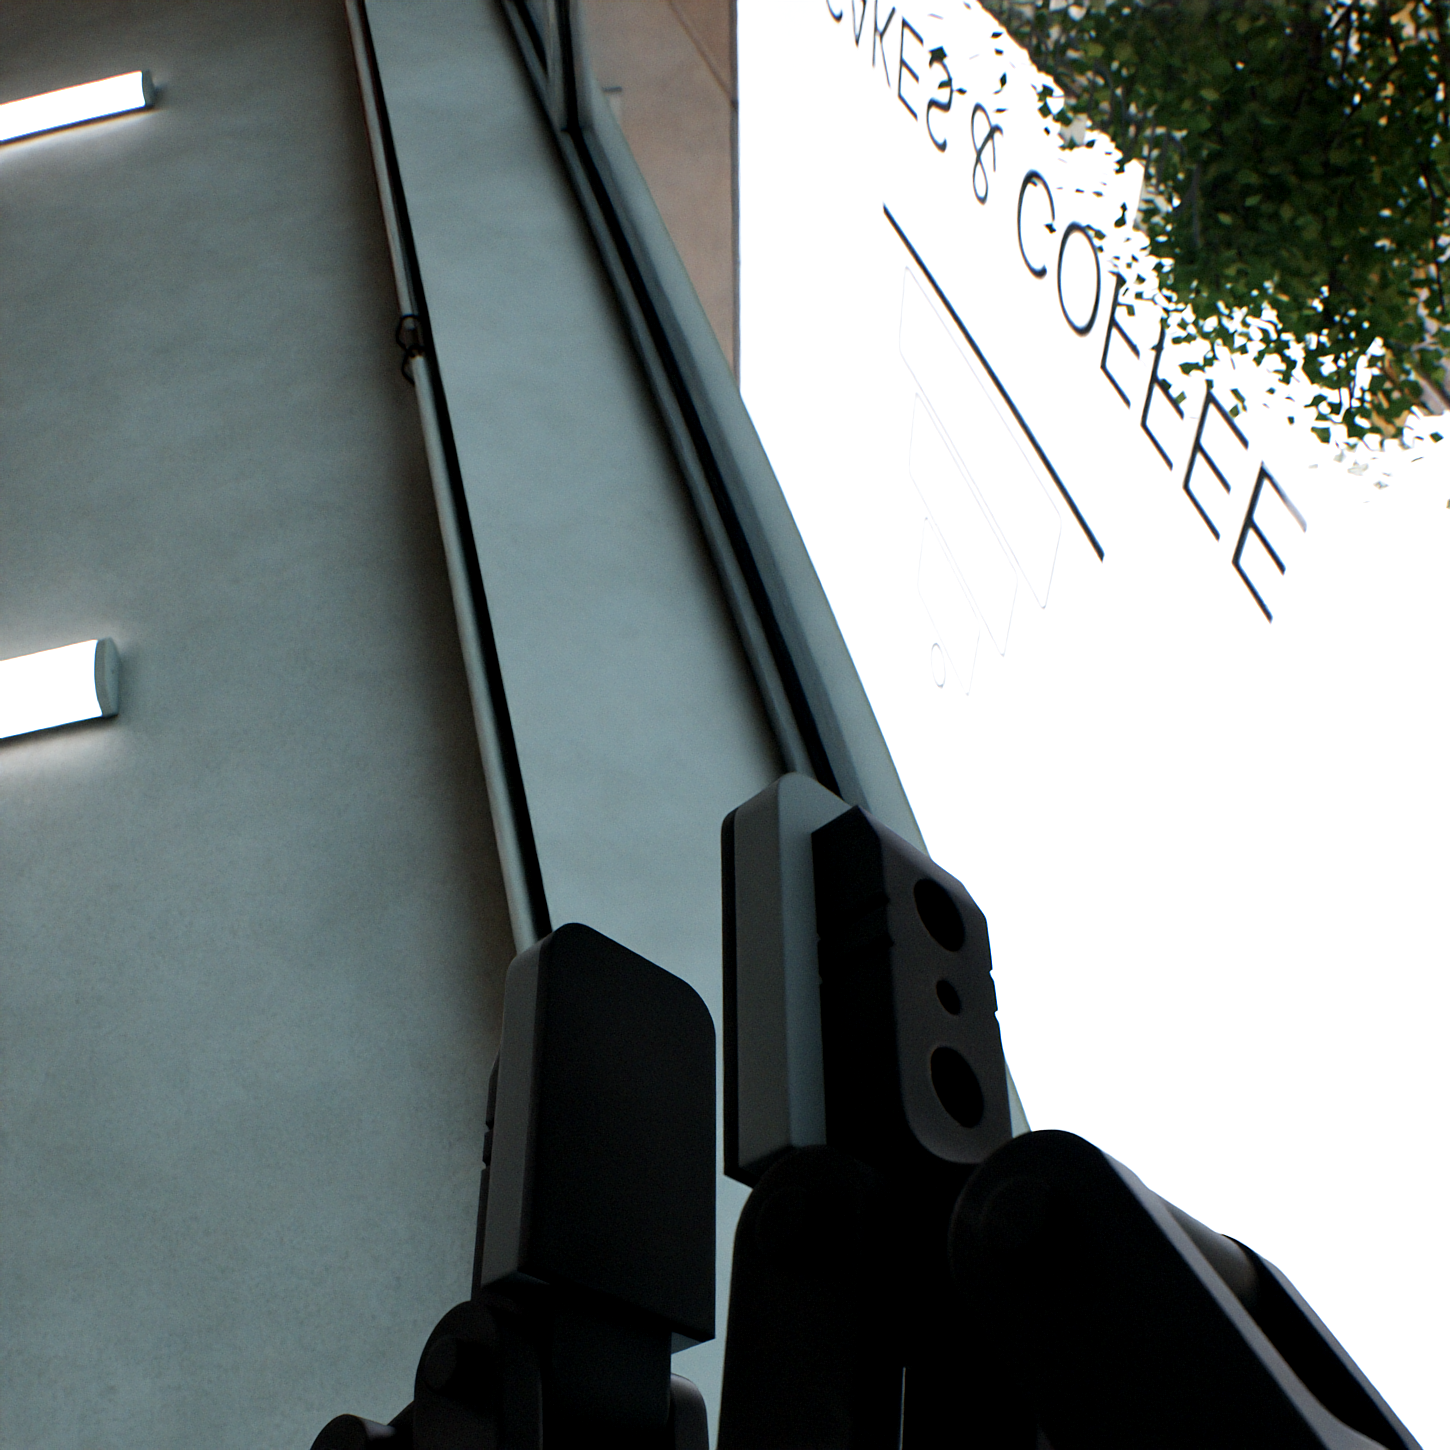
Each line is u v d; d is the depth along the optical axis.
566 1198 0.133
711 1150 0.148
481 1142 1.799
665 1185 0.142
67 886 2.061
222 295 2.836
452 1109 1.825
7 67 3.683
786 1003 0.113
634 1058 0.145
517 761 1.946
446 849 2.028
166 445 2.576
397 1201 1.769
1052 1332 0.083
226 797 2.115
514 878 1.783
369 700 2.186
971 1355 0.097
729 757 1.828
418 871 2.014
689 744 1.844
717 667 1.908
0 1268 1.771
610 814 1.798
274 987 1.940
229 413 2.608
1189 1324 0.076
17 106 3.362
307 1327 1.700
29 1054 1.924
